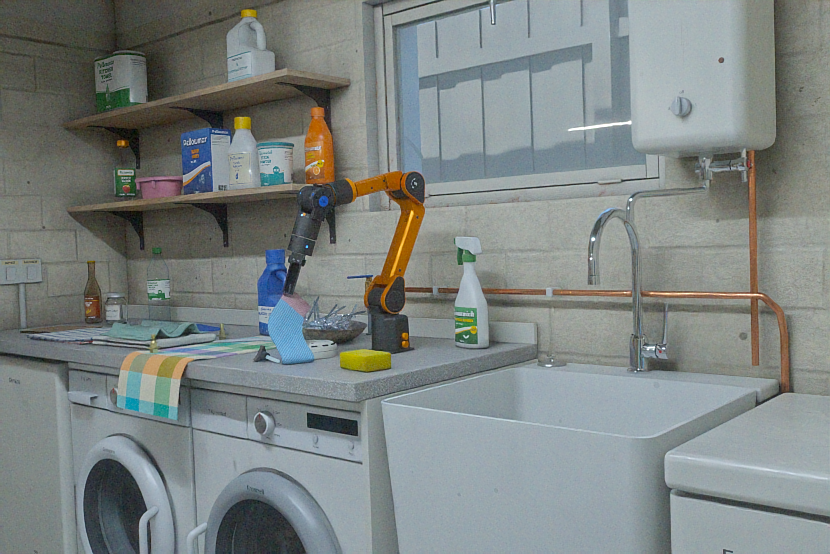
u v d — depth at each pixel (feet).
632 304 5.971
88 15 10.389
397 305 6.500
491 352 6.329
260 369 5.877
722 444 4.031
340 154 8.133
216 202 9.094
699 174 5.489
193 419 6.644
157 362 6.565
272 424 5.960
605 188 6.481
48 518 8.203
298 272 6.126
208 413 6.506
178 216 9.980
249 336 8.025
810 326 5.399
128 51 9.614
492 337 6.991
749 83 5.016
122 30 10.575
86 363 7.373
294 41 8.481
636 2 5.359
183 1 9.690
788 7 5.387
